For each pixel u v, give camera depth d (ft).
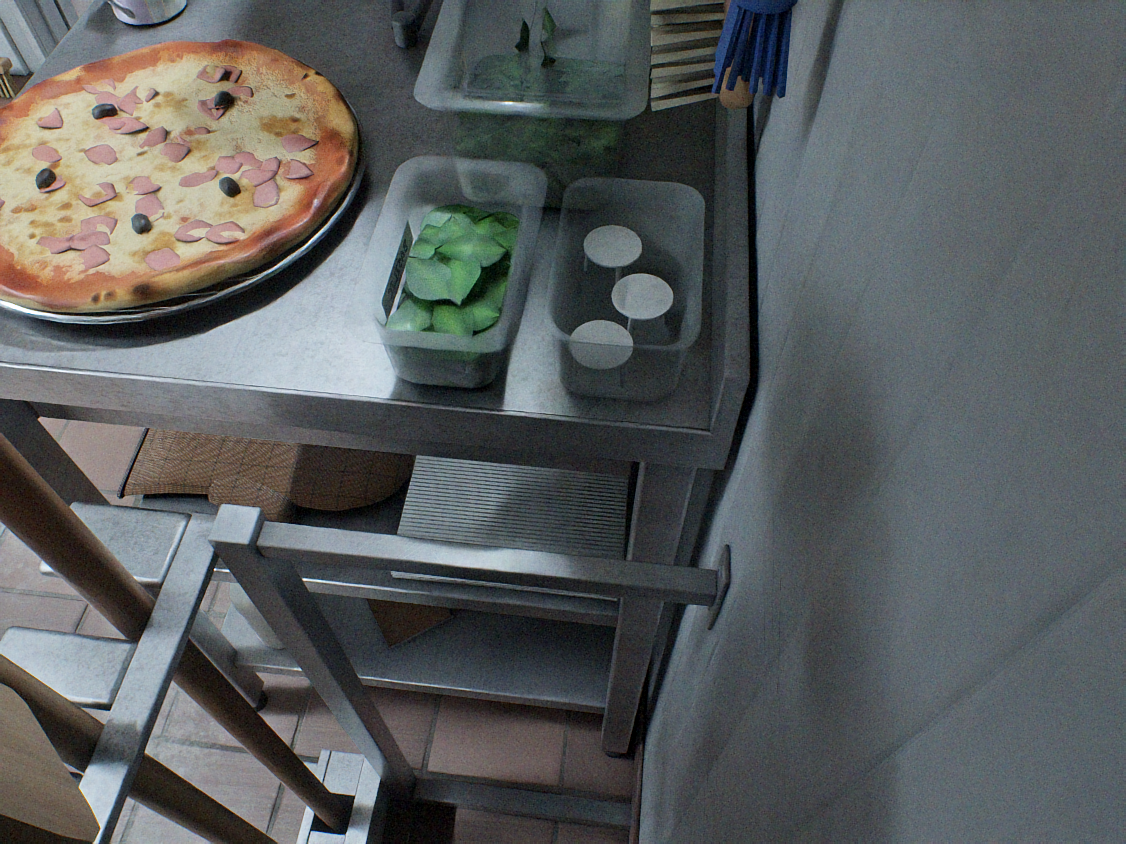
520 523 3.069
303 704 4.419
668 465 2.018
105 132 2.280
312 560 1.988
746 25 1.274
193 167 2.196
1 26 7.315
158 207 2.103
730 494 1.924
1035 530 0.538
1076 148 0.538
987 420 0.623
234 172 2.178
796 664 1.140
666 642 3.301
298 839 3.673
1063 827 0.475
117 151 2.227
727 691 1.697
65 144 2.246
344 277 2.085
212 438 3.299
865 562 0.882
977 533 0.622
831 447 1.066
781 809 1.146
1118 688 0.438
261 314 2.016
